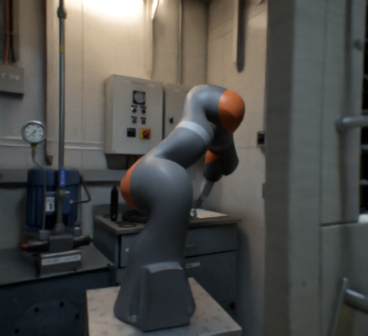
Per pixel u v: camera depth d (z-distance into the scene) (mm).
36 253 1473
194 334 817
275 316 302
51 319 1245
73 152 1800
